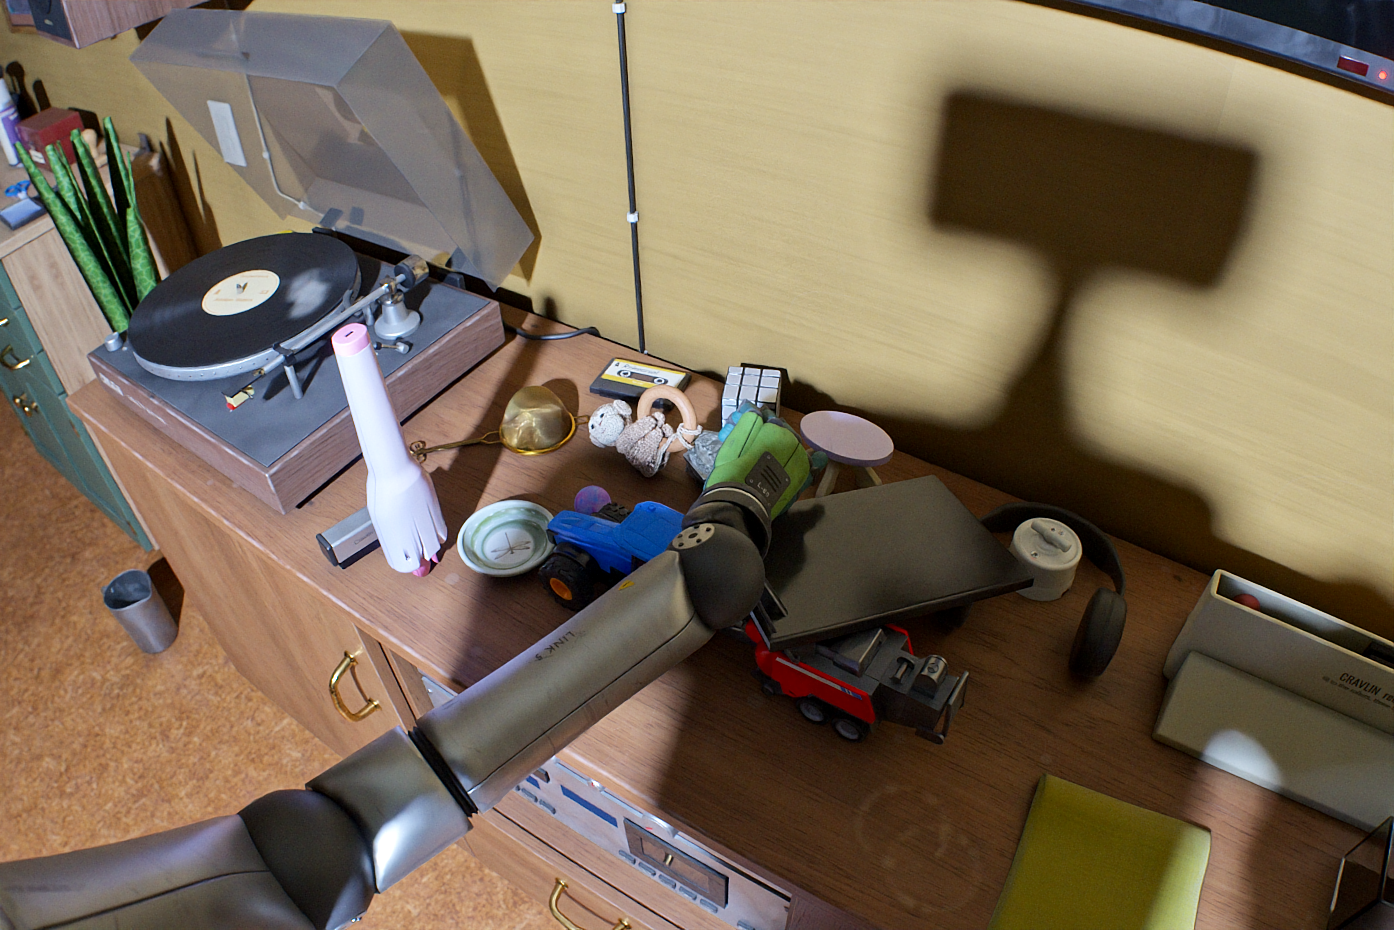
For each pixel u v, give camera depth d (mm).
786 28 743
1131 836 616
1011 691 734
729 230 921
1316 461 694
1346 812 608
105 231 1232
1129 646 760
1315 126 544
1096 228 698
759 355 1006
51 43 1537
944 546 744
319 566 851
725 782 683
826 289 899
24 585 1863
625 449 915
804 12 723
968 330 833
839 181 813
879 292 865
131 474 1111
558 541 815
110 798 1477
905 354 892
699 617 602
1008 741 699
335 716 1214
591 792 897
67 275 1439
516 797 1092
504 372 1070
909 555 736
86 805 1462
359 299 988
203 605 1333
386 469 738
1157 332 720
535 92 945
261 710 1636
